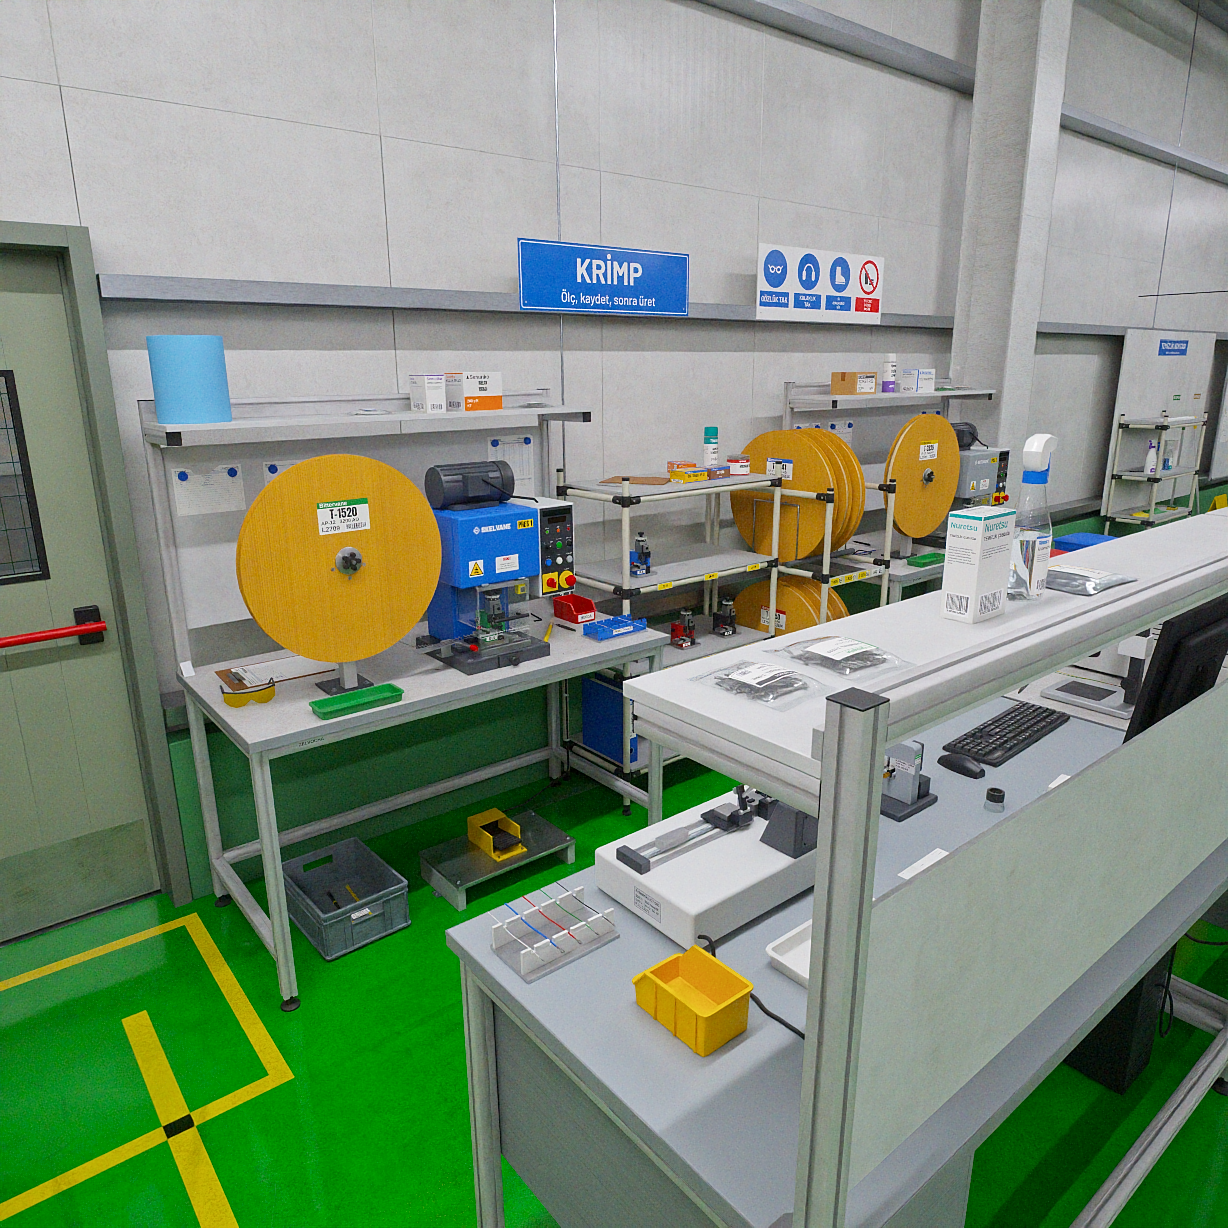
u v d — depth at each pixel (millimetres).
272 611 2407
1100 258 6553
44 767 2842
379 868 3044
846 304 4583
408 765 3540
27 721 2784
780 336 4557
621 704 3608
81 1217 1928
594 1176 1370
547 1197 1517
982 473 4569
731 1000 1236
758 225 4302
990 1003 1101
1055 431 6657
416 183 3196
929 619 1235
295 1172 2036
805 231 4515
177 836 3013
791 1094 1168
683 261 3842
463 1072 2327
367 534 2535
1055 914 1179
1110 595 1116
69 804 2911
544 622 3375
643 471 4160
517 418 3667
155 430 2518
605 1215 1365
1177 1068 2306
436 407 2906
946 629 1187
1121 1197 1744
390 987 2653
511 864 3126
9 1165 2056
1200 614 1840
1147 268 7085
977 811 1906
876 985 901
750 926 1523
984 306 5219
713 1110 1144
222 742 3049
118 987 2661
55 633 2717
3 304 2529
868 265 4631
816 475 3823
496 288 3484
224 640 3101
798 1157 911
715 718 894
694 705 929
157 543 2900
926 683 813
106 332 2686
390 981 2679
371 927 2845
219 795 3081
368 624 2595
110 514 2692
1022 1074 1195
